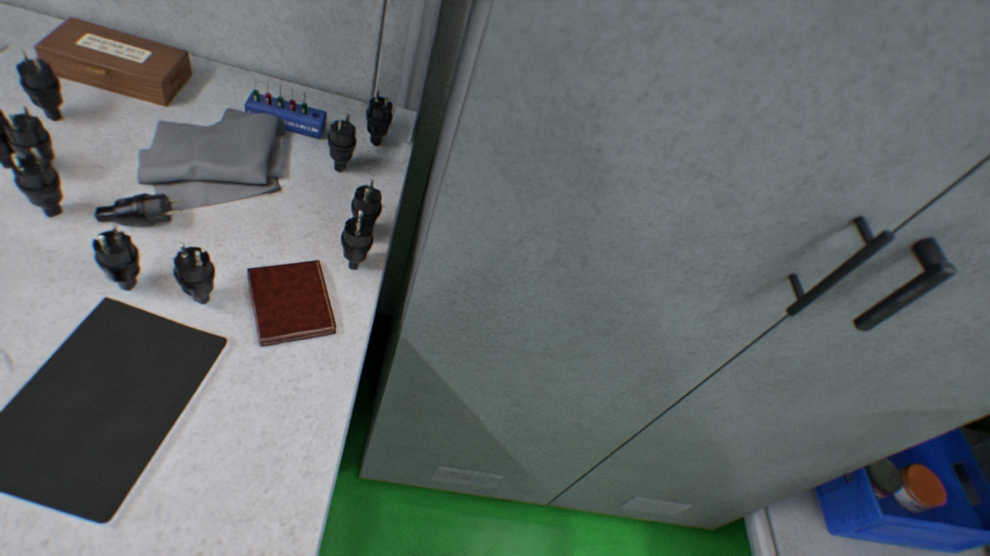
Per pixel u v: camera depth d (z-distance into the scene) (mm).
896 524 1278
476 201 561
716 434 967
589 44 425
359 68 922
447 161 550
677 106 463
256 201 764
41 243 640
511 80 453
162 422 553
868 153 490
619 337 743
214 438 567
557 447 1052
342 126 790
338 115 921
